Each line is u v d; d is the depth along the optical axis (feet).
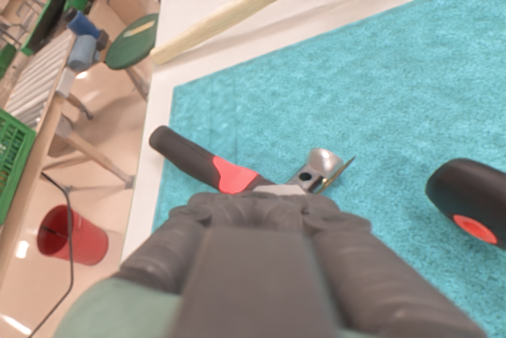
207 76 1.029
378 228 0.470
